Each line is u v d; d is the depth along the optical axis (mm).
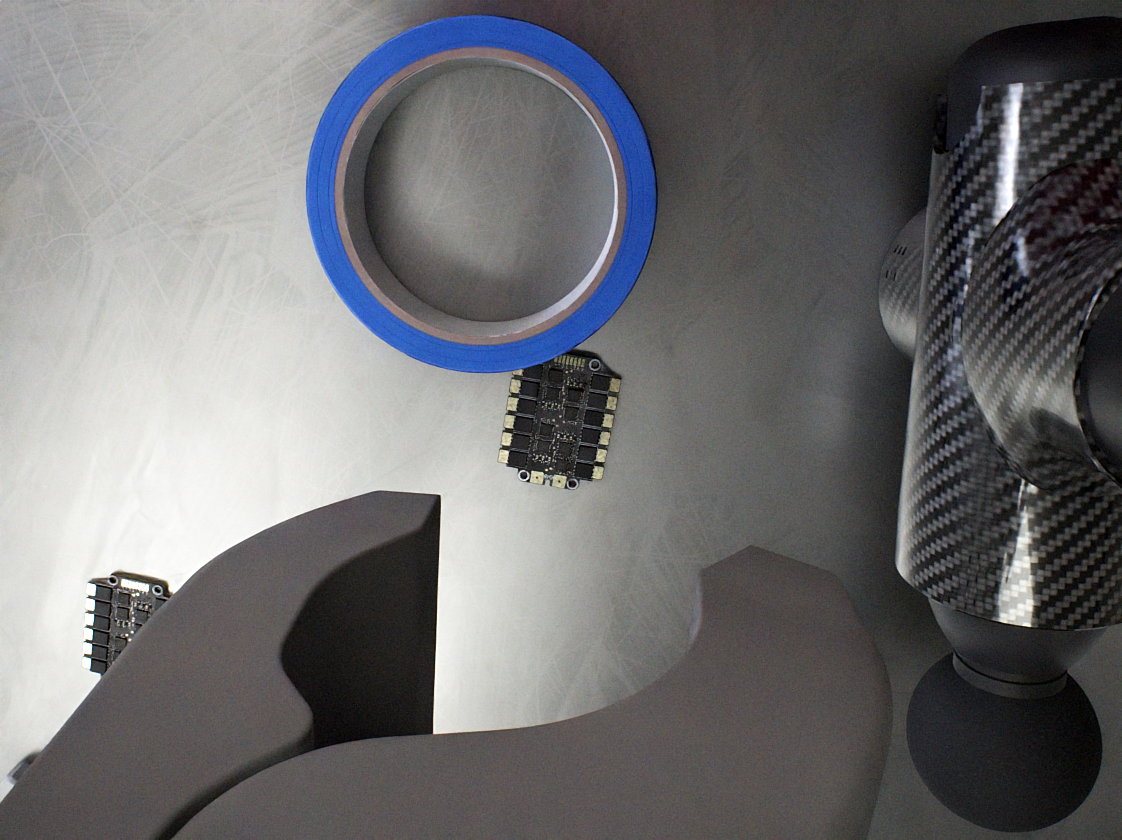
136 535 308
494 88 270
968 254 214
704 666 104
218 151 277
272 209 281
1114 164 192
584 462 294
